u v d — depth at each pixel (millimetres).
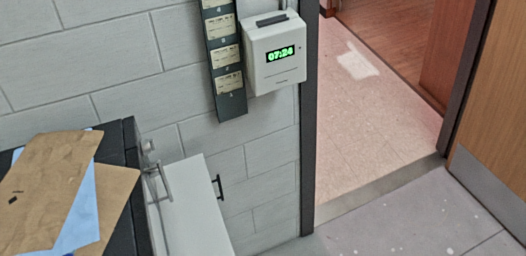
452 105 1945
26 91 886
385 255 1638
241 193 1410
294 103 1295
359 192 1941
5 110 884
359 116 2405
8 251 654
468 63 1758
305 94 1278
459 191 1893
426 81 2547
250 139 1289
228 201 1402
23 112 907
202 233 933
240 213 1470
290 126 1343
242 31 1021
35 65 867
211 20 986
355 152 2168
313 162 1481
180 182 1070
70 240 659
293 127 1352
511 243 1644
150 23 939
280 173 1448
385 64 2843
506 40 1484
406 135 2254
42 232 673
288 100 1276
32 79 879
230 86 1106
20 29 815
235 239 1549
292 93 1268
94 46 907
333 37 3186
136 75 992
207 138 1204
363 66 2835
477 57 1714
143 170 860
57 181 773
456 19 2163
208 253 885
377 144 2209
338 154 2161
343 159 2130
